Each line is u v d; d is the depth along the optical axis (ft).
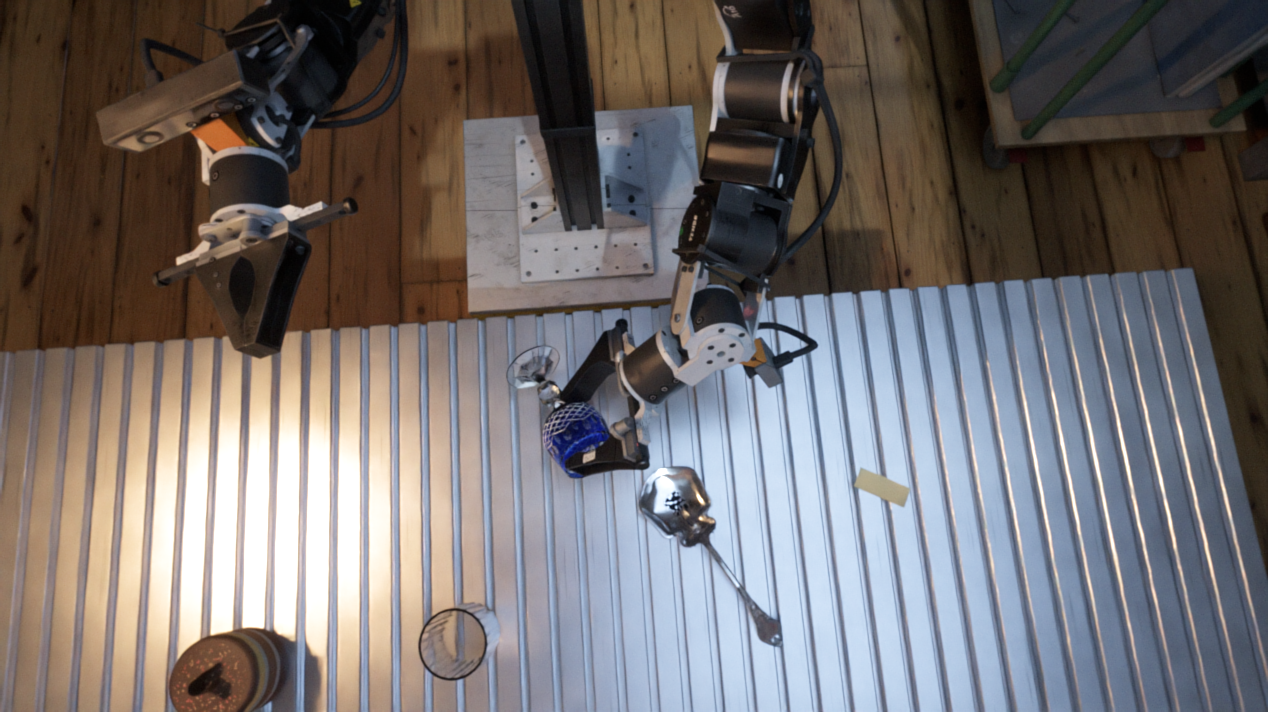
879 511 2.906
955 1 6.066
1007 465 2.943
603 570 2.859
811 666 2.824
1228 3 4.747
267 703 2.745
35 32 5.999
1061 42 5.339
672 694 2.767
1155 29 5.297
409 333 3.053
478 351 3.040
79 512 2.903
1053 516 2.902
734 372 3.020
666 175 4.067
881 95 5.889
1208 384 3.011
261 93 1.865
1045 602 2.836
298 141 2.150
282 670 2.737
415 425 2.974
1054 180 5.739
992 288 3.095
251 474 2.934
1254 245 5.628
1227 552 2.874
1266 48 5.495
